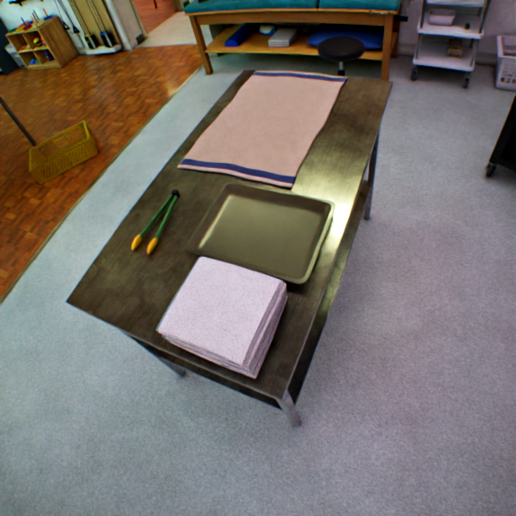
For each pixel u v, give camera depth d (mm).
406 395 1427
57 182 2813
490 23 2476
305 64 3180
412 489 1215
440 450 1273
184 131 2852
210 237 1002
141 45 4337
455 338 1520
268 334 761
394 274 1770
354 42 2257
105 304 938
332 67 3068
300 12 2518
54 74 4455
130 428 1554
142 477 1416
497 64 2523
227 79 3257
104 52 4314
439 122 2387
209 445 1458
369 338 1607
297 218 984
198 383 1631
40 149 3205
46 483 1451
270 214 1010
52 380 1763
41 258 2318
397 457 1294
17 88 4507
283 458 1377
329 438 1390
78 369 1777
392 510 1187
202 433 1493
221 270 811
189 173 1187
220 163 1176
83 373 1759
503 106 2388
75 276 2159
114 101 3469
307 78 1408
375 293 1731
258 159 1154
